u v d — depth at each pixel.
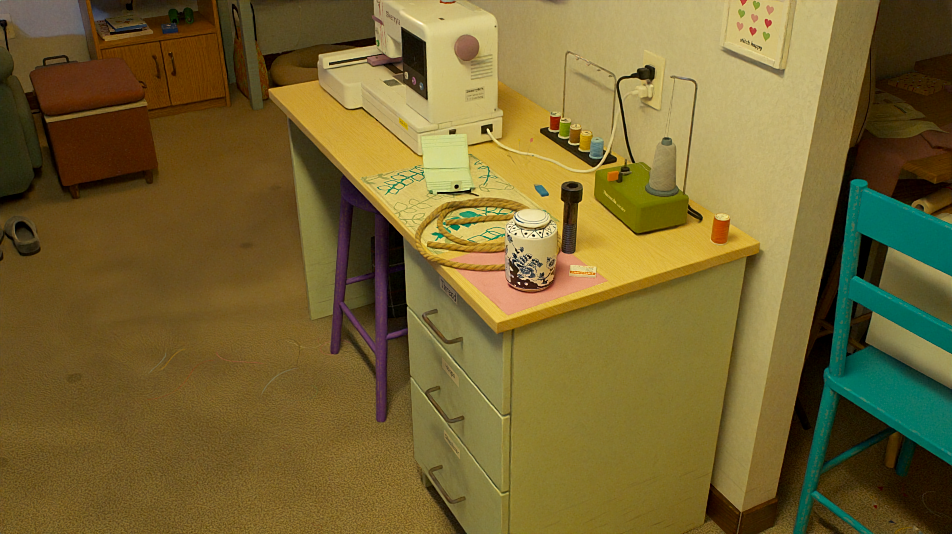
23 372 2.732
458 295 1.774
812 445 2.042
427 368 2.030
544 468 1.847
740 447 2.073
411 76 2.161
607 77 2.180
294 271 3.206
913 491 2.296
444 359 1.924
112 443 2.467
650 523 2.105
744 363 1.990
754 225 1.857
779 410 2.014
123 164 3.687
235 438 2.480
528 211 1.642
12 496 2.304
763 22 1.685
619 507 2.022
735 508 2.136
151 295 3.083
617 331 1.766
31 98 4.479
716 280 1.833
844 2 1.556
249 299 3.058
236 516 2.242
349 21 5.060
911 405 1.856
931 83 2.515
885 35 2.609
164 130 4.275
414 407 2.176
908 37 2.657
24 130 3.603
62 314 2.991
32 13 4.329
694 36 1.879
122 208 3.617
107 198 3.691
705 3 1.828
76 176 3.623
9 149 3.451
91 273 3.205
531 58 2.466
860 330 2.729
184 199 3.678
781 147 1.740
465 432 1.919
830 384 1.936
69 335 2.891
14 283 3.153
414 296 1.992
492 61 2.144
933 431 1.790
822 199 1.761
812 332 2.521
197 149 4.090
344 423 2.528
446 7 2.162
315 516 2.240
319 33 5.012
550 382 1.743
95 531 2.204
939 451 1.754
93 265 3.250
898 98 2.451
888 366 1.965
